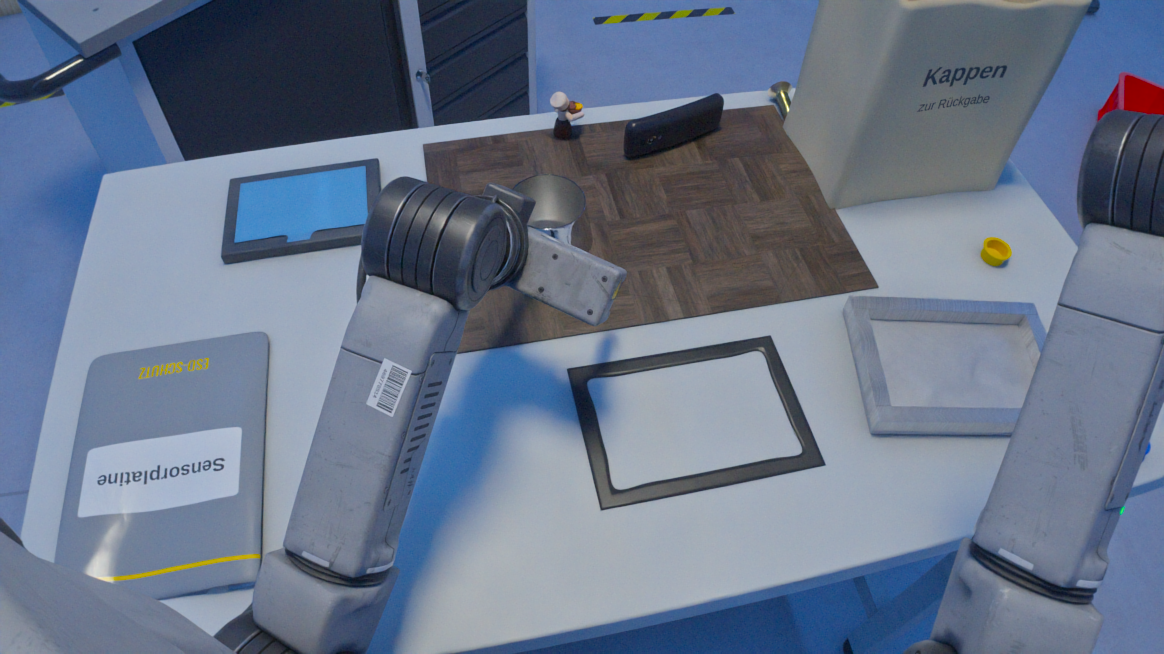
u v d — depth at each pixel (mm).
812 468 642
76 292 749
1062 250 805
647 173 861
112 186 846
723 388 691
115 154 1477
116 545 583
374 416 442
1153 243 329
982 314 720
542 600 573
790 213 826
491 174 856
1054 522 339
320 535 445
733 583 581
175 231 803
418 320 444
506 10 1657
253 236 778
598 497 624
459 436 658
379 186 828
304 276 765
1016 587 344
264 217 795
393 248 443
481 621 562
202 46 1137
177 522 595
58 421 657
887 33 671
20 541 263
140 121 1164
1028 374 695
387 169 864
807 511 618
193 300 745
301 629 436
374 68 1451
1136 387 320
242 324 728
